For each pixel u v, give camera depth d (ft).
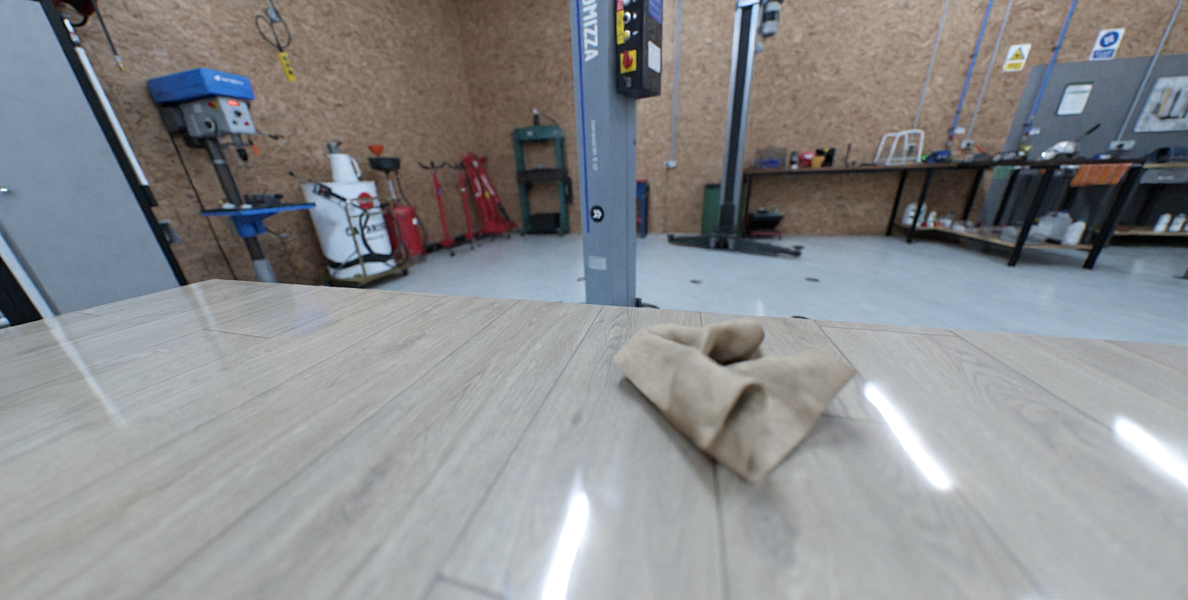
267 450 0.776
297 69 9.890
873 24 12.562
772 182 15.351
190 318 1.619
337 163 9.530
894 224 14.501
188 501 0.654
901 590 0.474
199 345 1.326
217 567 0.536
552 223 17.842
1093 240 12.665
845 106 13.662
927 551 0.521
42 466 0.750
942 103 12.826
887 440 0.735
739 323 0.909
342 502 0.642
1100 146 12.055
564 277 10.623
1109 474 0.631
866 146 13.943
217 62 8.170
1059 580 0.476
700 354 0.794
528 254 14.023
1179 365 0.946
